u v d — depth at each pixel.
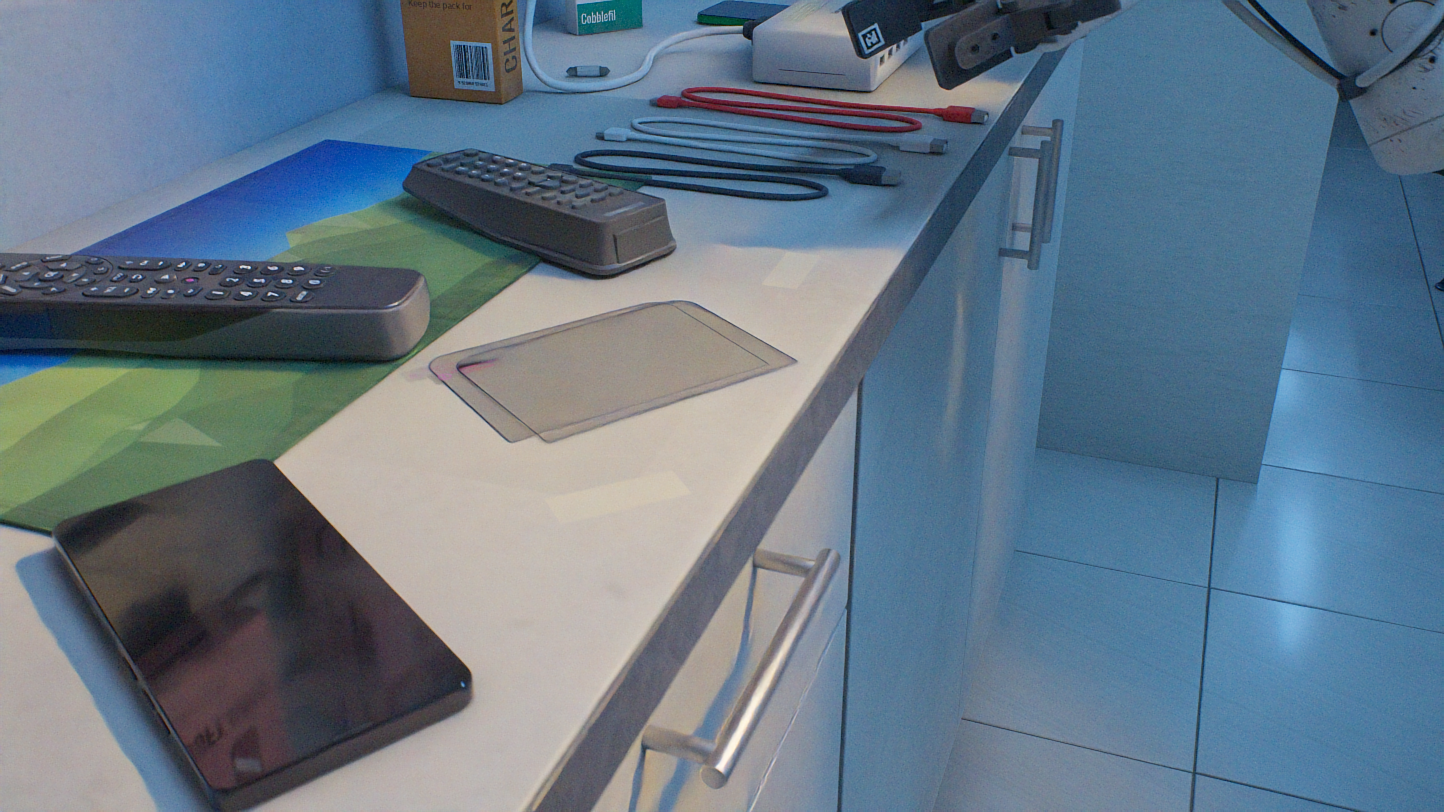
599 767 0.379
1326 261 3.064
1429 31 0.702
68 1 0.715
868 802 1.024
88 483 0.479
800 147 0.854
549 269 0.668
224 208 0.746
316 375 0.557
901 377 0.878
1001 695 1.715
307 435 0.513
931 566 1.143
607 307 0.625
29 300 0.563
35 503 0.467
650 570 0.433
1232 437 2.162
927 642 1.193
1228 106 1.948
